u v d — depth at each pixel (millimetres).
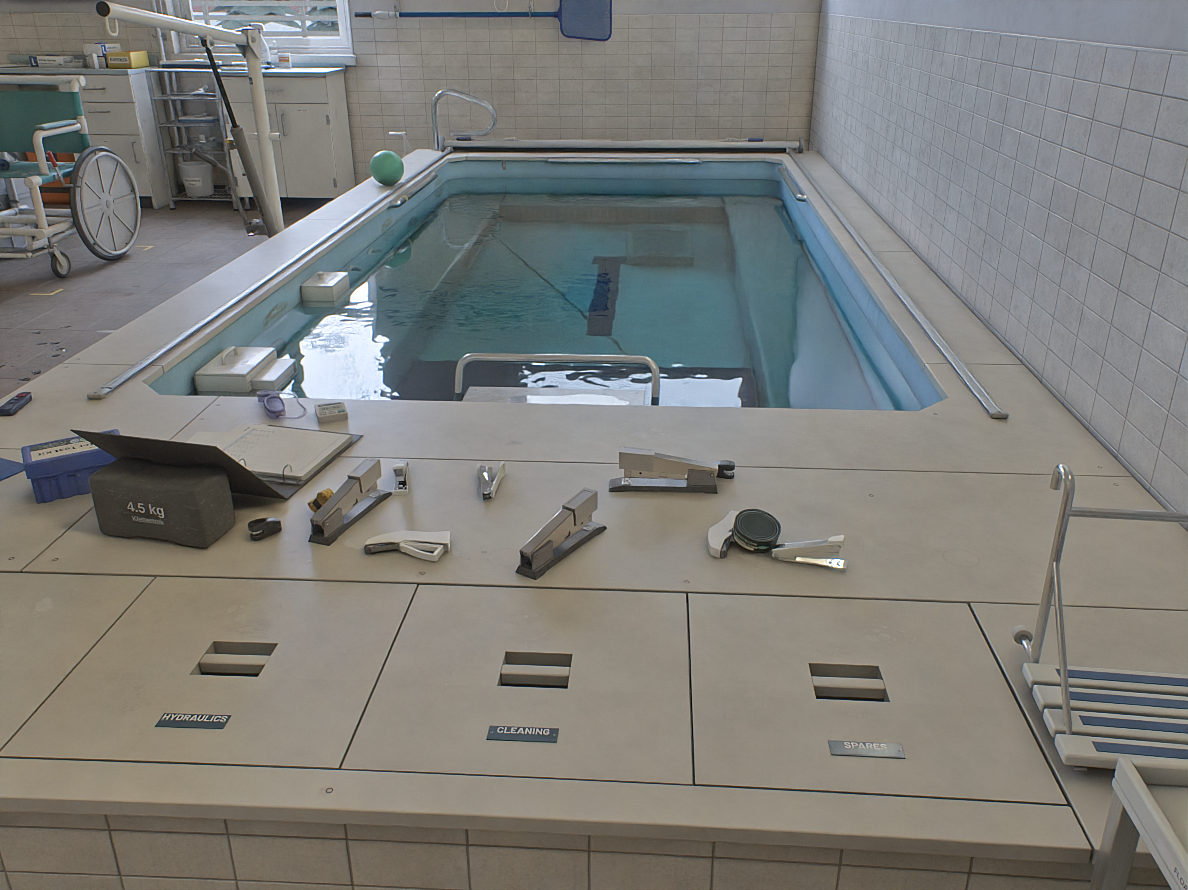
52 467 1962
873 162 4681
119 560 1778
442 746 1332
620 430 2296
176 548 1815
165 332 2989
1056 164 2512
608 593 1670
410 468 2116
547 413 2392
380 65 6770
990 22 3068
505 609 1628
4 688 1456
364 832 1263
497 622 1595
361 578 1716
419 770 1292
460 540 1833
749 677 1463
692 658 1505
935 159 3619
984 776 1279
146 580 1719
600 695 1427
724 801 1237
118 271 5328
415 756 1315
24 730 1373
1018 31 2824
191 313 3169
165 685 1457
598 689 1439
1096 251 2269
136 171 6767
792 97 6666
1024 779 1274
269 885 1312
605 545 1813
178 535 1810
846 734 1350
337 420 2358
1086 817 1215
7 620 1614
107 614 1626
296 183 6700
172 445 1778
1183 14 1936
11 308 4696
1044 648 1524
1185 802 1050
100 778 1284
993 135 2994
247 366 2943
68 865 1321
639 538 1836
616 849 1246
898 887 1237
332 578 1716
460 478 2071
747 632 1566
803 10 6456
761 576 1714
